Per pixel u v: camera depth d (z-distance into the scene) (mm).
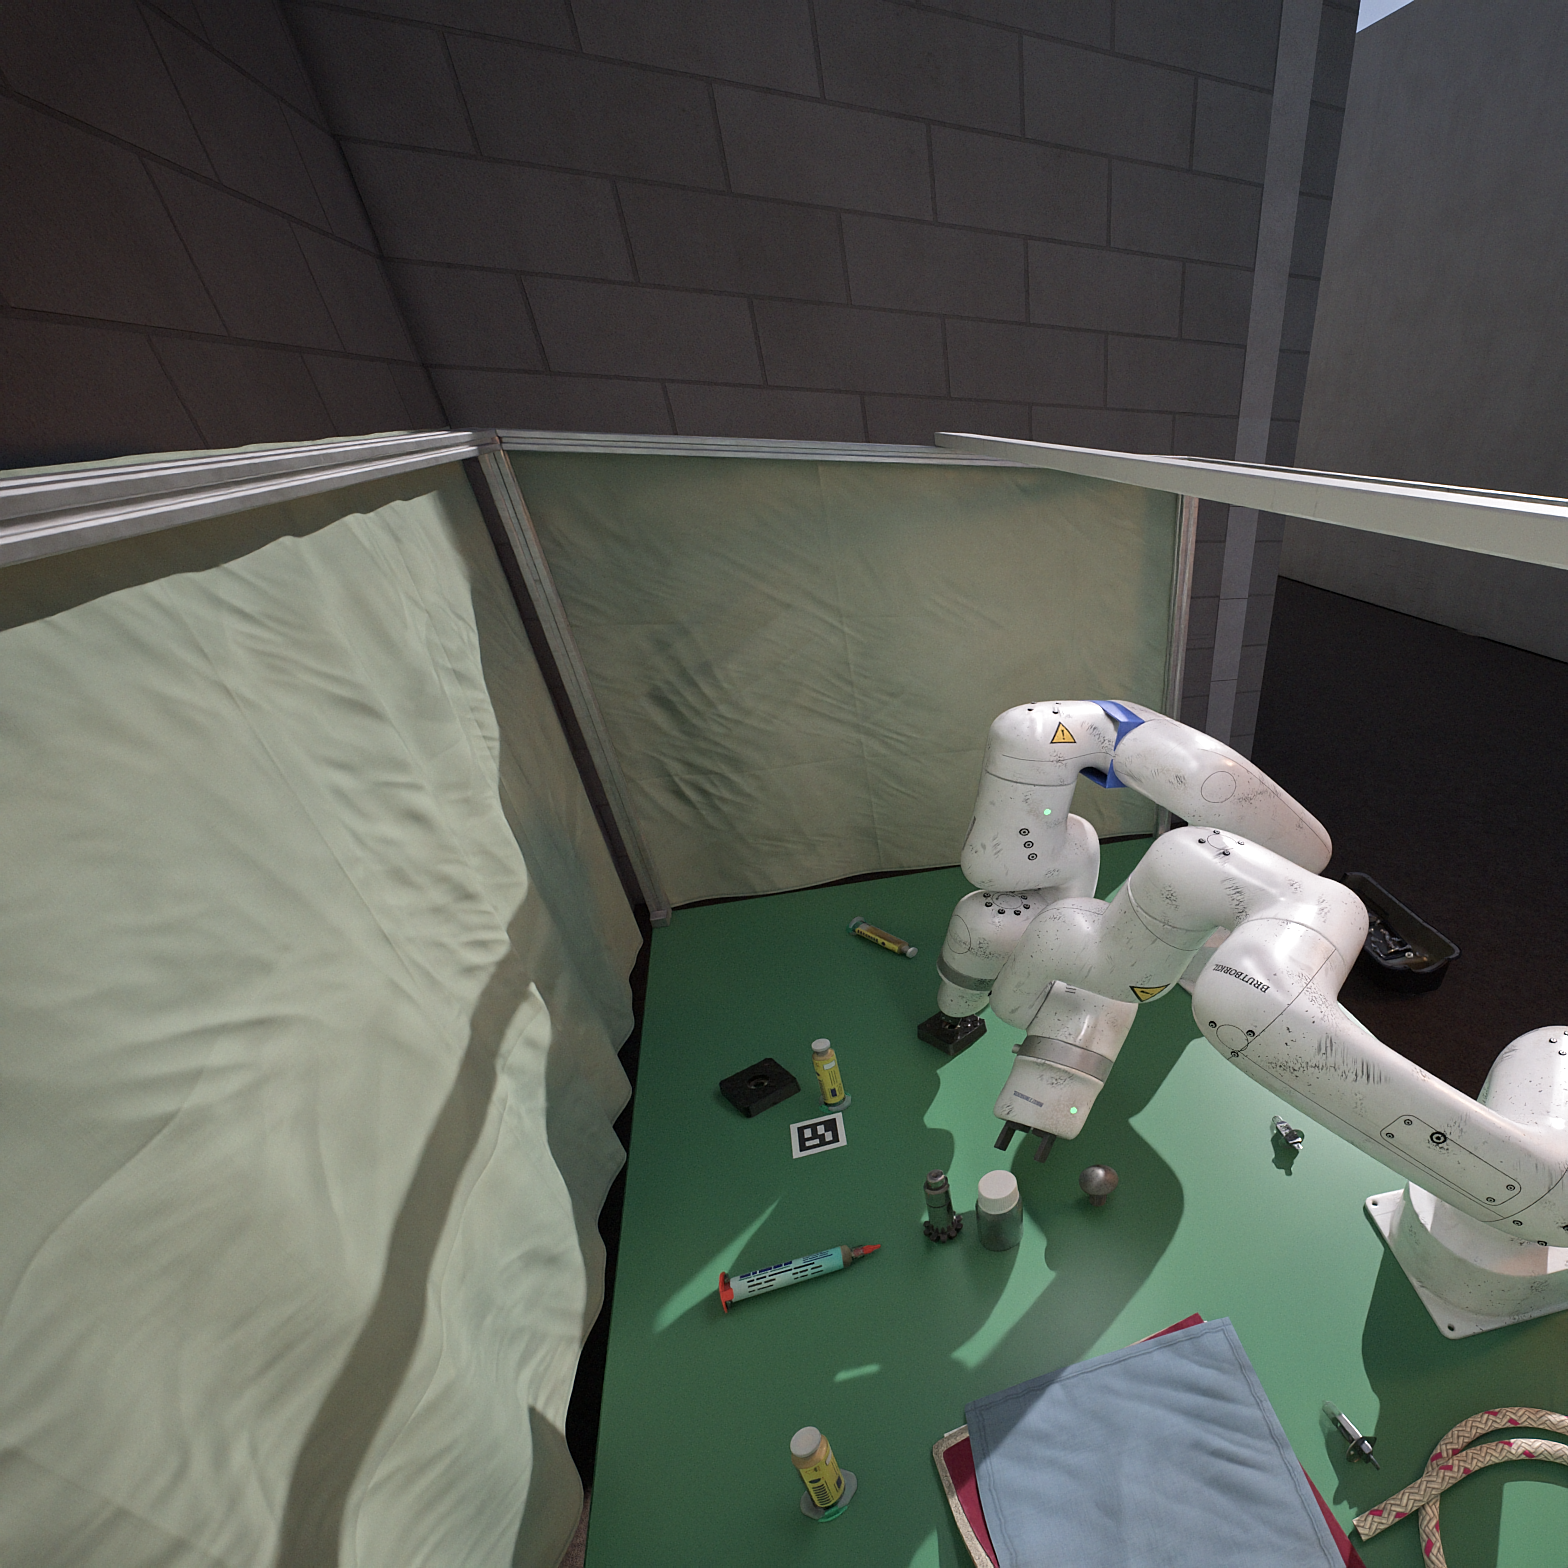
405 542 554
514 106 1488
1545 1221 434
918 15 1631
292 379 1087
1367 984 2246
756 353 1822
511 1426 426
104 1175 243
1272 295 2189
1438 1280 612
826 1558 467
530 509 782
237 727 343
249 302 1023
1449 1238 599
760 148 1645
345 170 1445
